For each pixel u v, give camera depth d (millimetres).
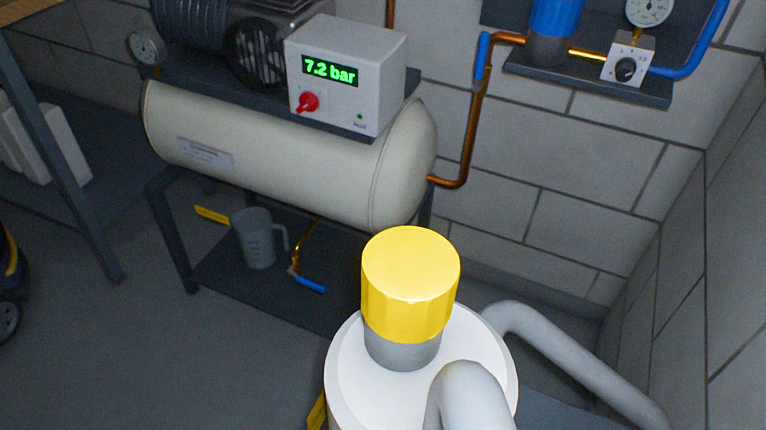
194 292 1613
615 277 1445
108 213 1526
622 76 759
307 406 1371
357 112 905
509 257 1569
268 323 1551
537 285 1588
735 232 798
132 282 1644
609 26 952
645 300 1177
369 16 1243
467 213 1525
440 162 1443
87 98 1972
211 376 1423
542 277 1565
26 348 1466
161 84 1151
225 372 1433
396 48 873
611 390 636
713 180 988
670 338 926
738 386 629
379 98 872
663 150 1151
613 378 639
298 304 1484
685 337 856
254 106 1034
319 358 1473
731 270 765
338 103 910
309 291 1518
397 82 932
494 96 1240
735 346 672
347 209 1074
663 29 950
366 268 374
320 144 1038
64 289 1616
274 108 1014
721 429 635
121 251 1735
